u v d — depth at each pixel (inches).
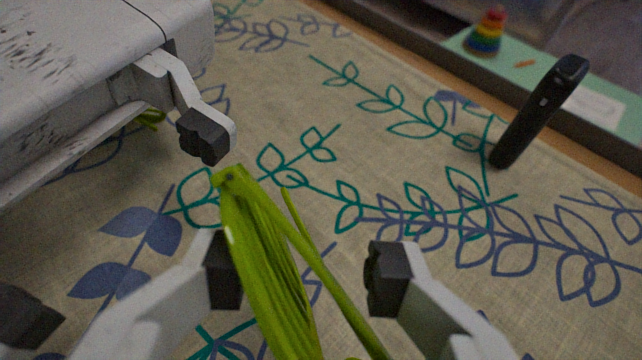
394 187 9.22
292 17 15.09
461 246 8.17
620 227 8.79
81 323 6.61
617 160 10.31
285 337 3.28
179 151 9.62
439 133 10.72
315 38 14.04
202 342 6.51
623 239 8.56
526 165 10.04
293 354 3.29
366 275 3.98
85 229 7.90
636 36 84.09
